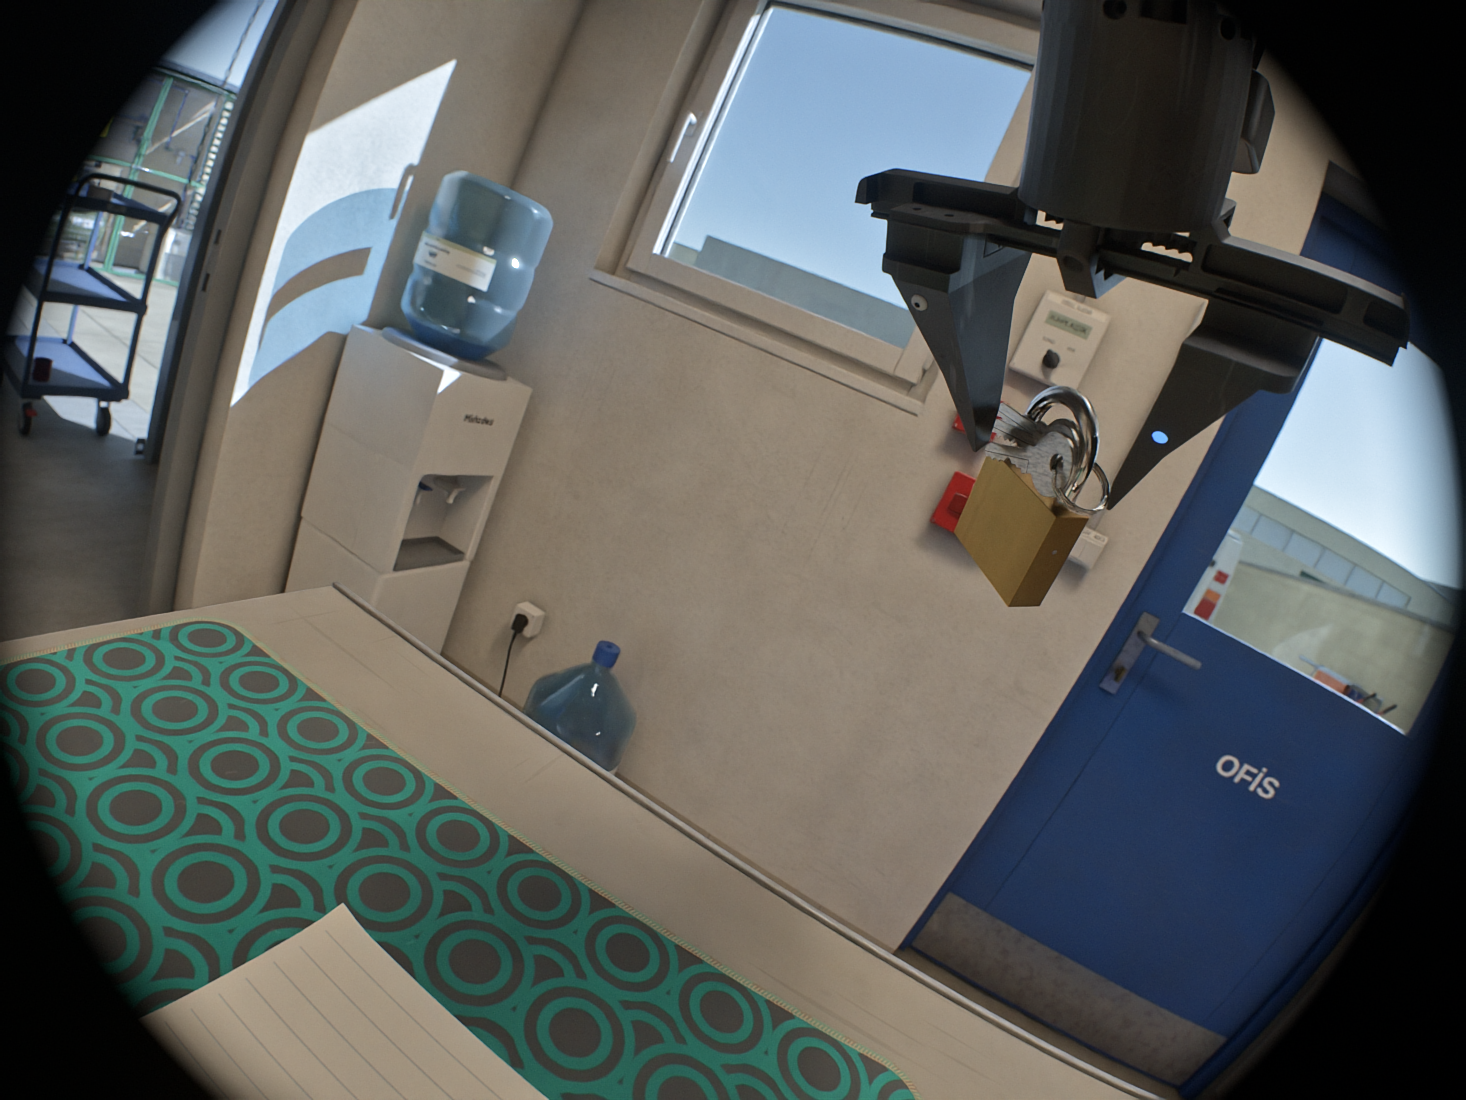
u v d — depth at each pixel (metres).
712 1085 0.189
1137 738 1.421
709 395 1.545
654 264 1.639
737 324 1.601
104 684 0.223
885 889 1.509
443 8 1.248
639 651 1.681
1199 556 1.343
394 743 0.274
